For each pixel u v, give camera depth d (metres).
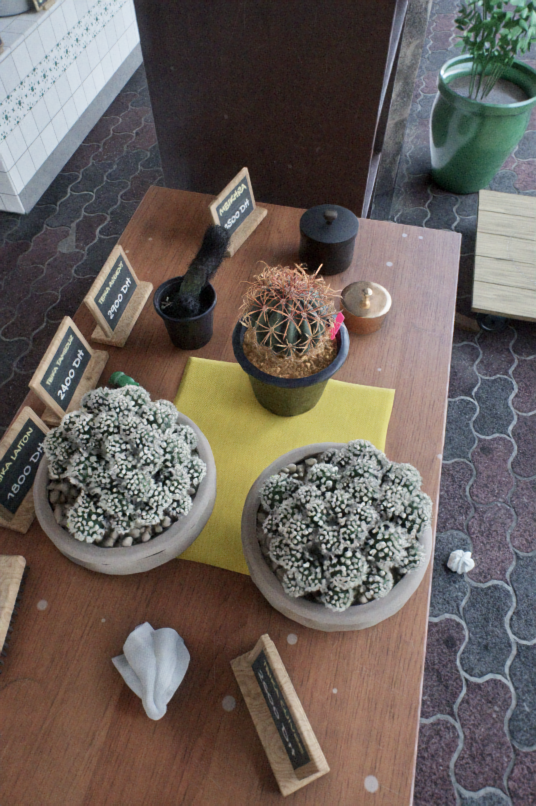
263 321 0.656
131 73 2.862
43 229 2.217
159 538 0.587
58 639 0.618
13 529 0.682
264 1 0.823
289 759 0.545
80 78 2.425
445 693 1.301
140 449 0.560
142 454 0.557
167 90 0.971
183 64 0.927
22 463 0.685
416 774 1.215
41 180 2.307
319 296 0.662
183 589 0.648
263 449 0.748
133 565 0.585
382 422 0.770
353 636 0.618
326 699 0.584
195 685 0.592
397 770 0.550
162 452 0.570
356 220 0.896
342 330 0.718
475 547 1.492
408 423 0.770
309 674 0.597
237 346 0.704
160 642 0.582
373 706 0.580
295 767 0.532
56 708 0.581
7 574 0.618
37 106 2.181
